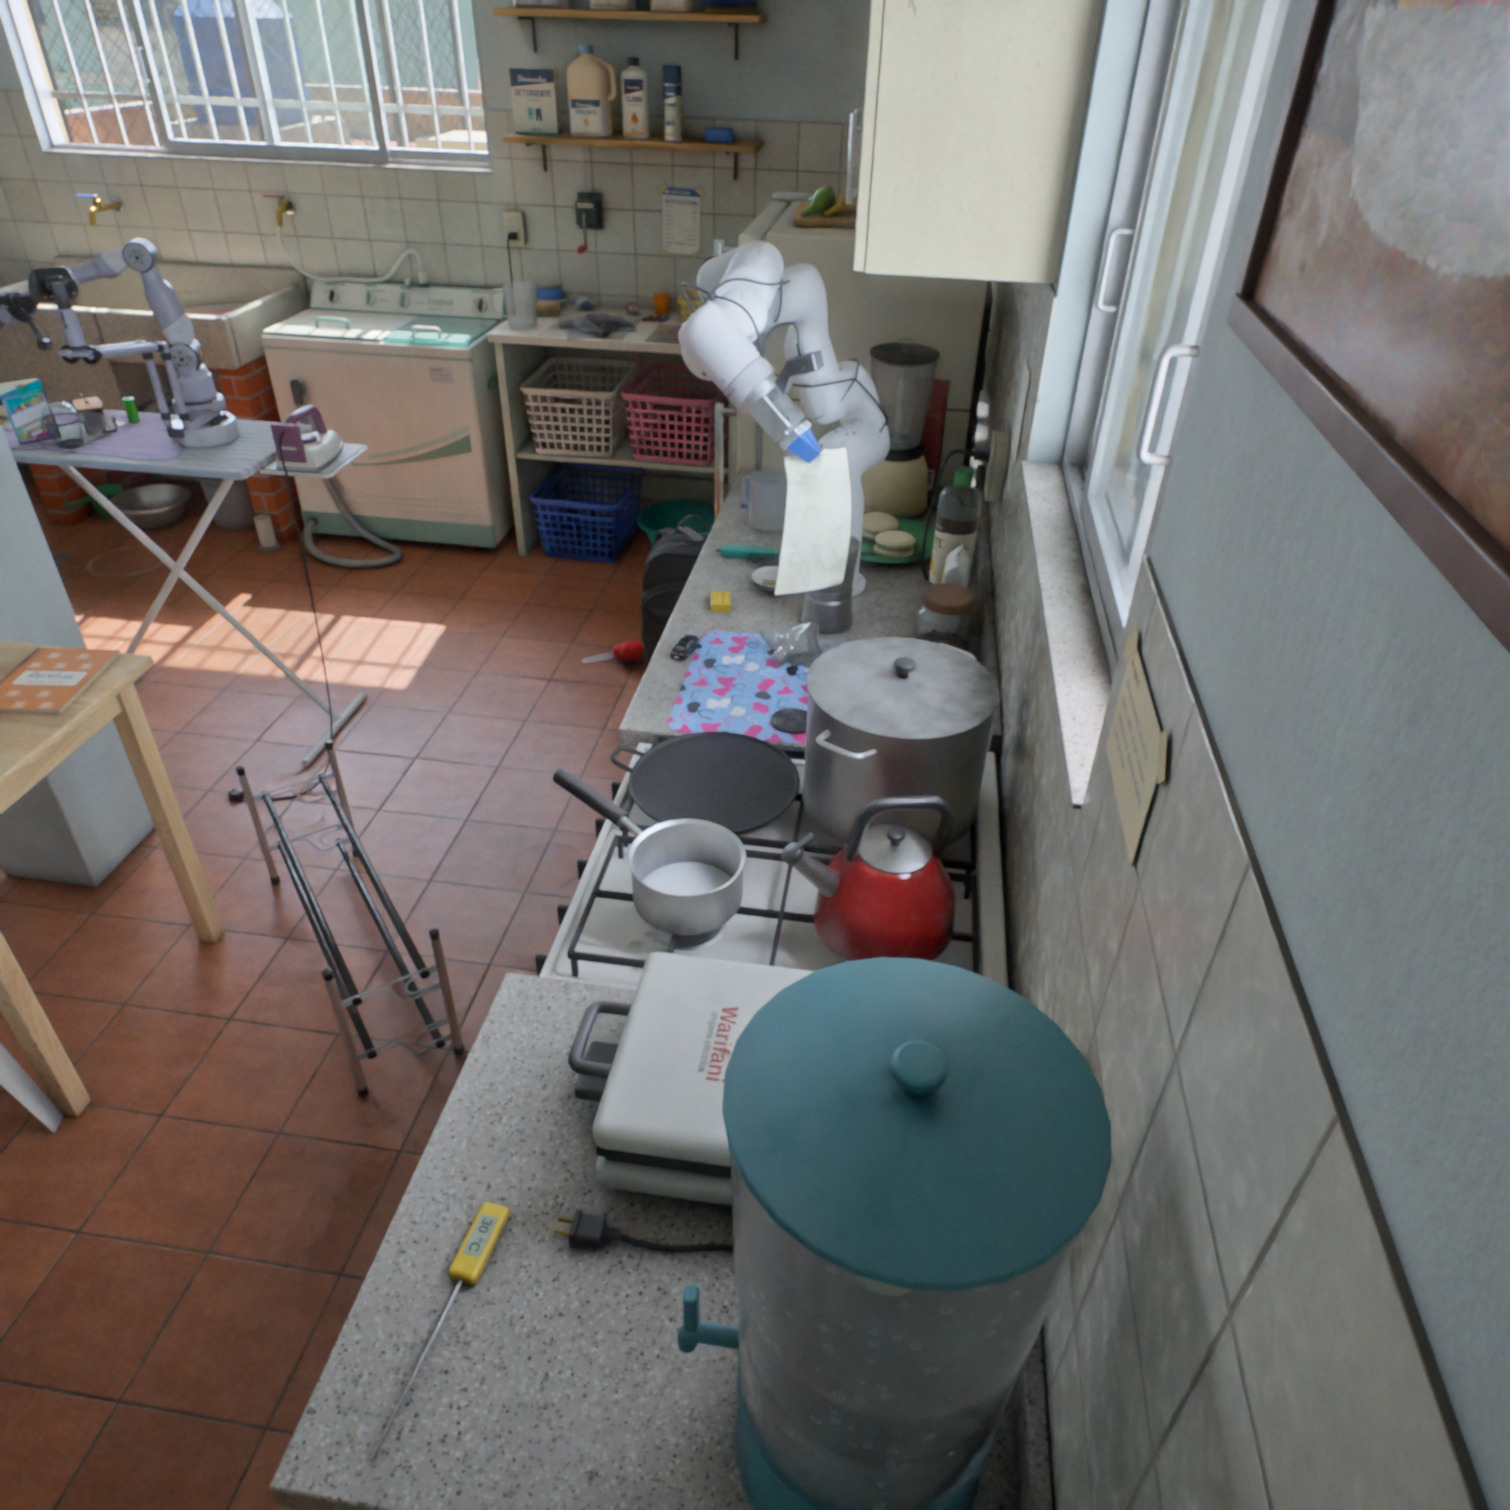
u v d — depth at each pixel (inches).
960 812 56.76
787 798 60.91
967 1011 26.32
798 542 62.66
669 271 158.82
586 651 144.80
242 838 111.45
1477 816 13.49
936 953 50.62
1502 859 12.87
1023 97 57.24
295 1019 92.08
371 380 155.33
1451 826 14.07
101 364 155.19
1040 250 61.29
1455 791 14.06
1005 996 26.96
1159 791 27.94
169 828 91.33
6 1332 70.25
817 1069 24.69
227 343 150.65
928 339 96.30
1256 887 20.37
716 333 58.34
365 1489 33.10
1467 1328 12.60
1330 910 17.42
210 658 141.04
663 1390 35.65
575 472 178.40
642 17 135.55
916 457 93.78
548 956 52.60
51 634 95.81
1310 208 20.76
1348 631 17.84
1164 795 27.43
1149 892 27.89
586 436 156.75
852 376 77.59
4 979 74.96
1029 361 71.20
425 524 167.36
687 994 44.24
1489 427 13.53
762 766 63.40
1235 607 23.82
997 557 79.36
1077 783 39.05
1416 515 14.63
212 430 106.61
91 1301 72.02
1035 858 47.11
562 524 179.27
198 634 146.17
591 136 144.80
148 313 150.14
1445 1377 12.93
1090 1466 27.82
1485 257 14.06
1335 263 19.20
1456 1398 12.67
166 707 131.27
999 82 57.01
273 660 124.64
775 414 59.14
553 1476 33.51
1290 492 21.18
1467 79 15.04
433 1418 34.79
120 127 163.41
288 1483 33.18
